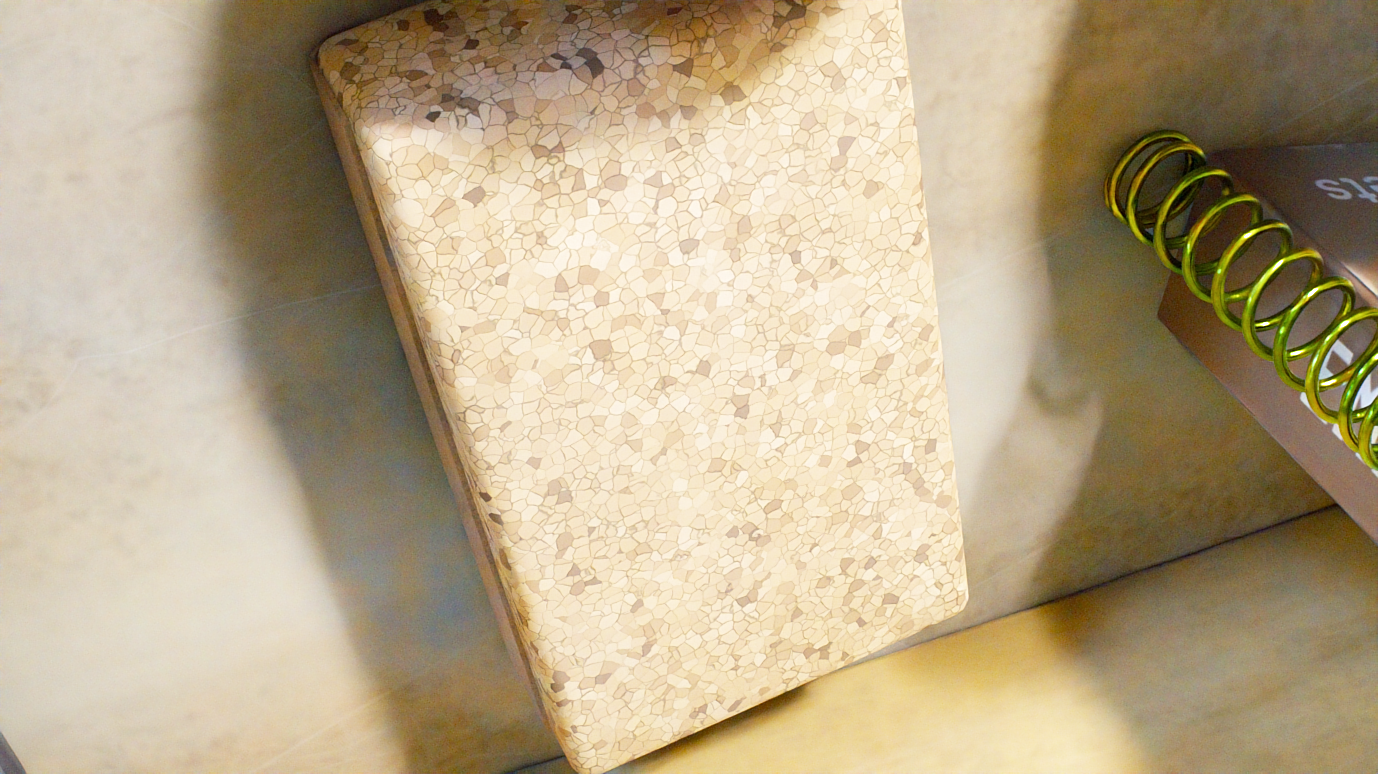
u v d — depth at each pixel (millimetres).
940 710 332
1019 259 302
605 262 234
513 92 219
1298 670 338
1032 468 331
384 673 299
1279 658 340
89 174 234
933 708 332
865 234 248
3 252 235
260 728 296
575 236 231
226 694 289
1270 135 309
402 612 294
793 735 328
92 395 251
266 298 254
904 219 249
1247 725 328
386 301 261
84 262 240
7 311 239
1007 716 331
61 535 262
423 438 277
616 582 265
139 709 284
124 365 251
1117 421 333
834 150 238
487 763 320
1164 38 289
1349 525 366
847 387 261
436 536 288
